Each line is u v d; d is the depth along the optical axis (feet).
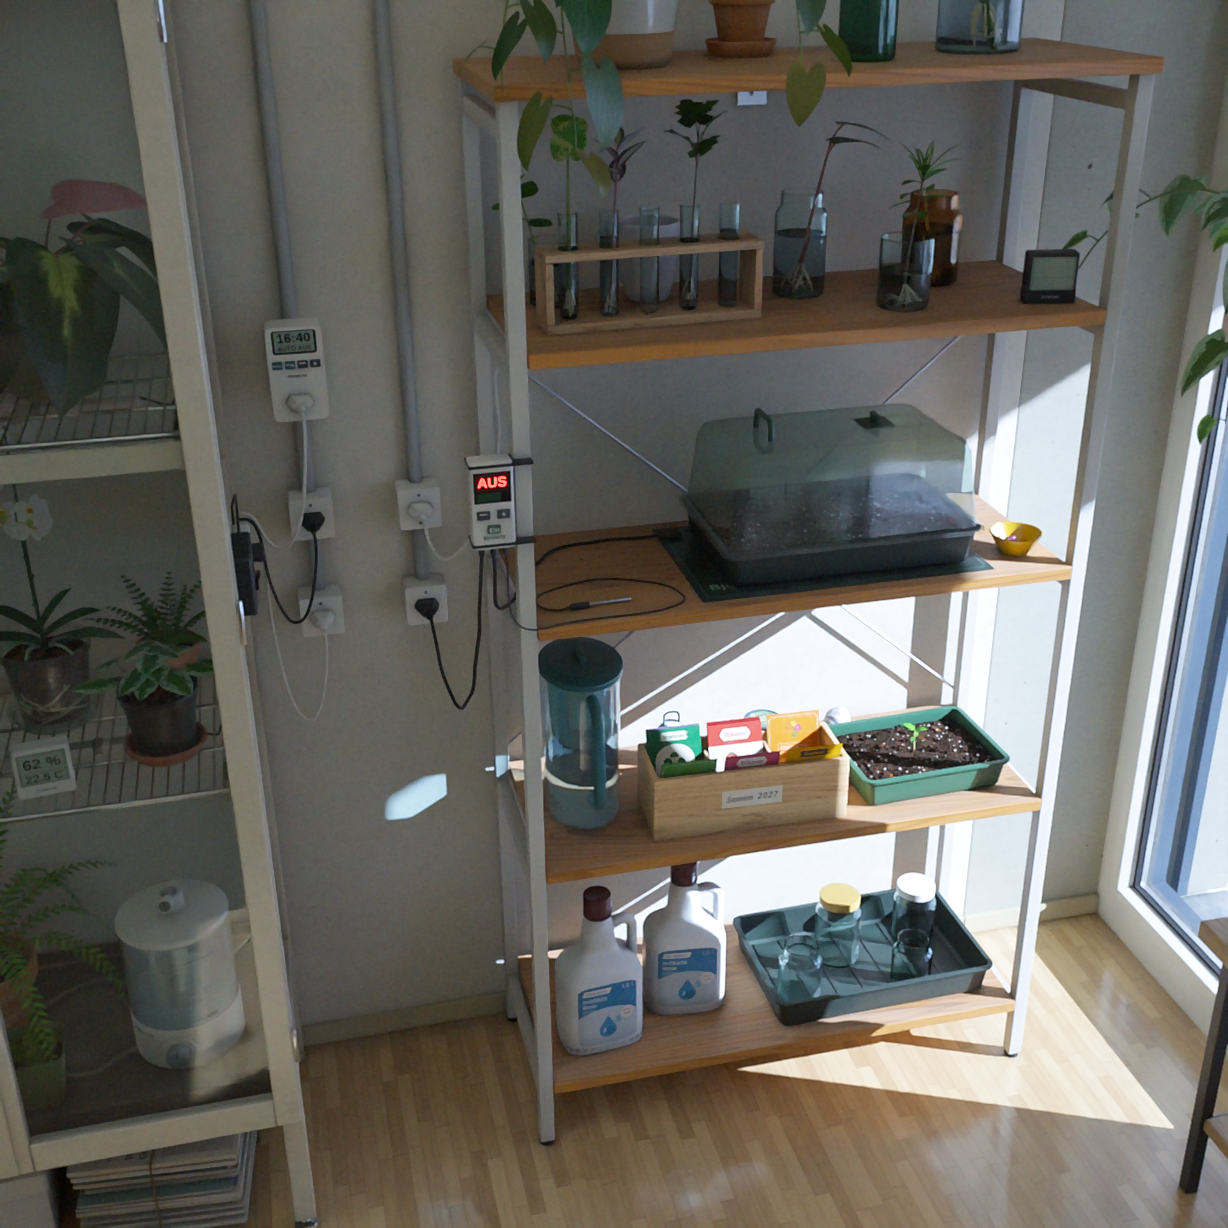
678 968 7.626
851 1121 7.608
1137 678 8.409
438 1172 7.333
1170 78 7.046
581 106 6.454
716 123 6.623
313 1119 7.662
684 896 7.538
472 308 6.587
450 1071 7.961
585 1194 7.198
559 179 6.560
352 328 6.615
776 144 6.726
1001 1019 8.287
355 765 7.531
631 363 6.993
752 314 6.194
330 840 7.678
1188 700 8.385
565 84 5.350
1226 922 6.684
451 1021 8.316
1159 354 7.652
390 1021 8.208
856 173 6.871
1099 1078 7.871
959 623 7.984
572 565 6.848
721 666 7.805
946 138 6.905
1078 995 8.463
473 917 8.092
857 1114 7.651
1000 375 7.350
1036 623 8.172
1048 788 7.292
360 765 7.538
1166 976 8.470
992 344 7.283
